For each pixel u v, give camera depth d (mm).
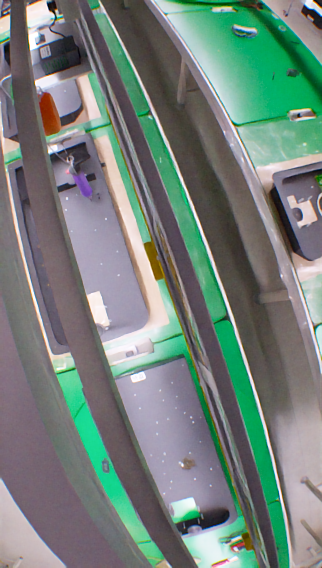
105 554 318
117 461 306
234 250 2266
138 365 1381
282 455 2046
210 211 2305
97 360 322
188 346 704
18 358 363
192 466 1270
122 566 313
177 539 288
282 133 1543
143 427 1299
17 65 378
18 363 362
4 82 1486
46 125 528
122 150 767
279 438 2069
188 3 1714
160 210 469
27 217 1468
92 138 1422
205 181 2338
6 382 358
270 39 1663
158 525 292
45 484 338
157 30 2584
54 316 1404
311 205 1482
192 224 1468
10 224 483
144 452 1281
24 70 376
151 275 1432
